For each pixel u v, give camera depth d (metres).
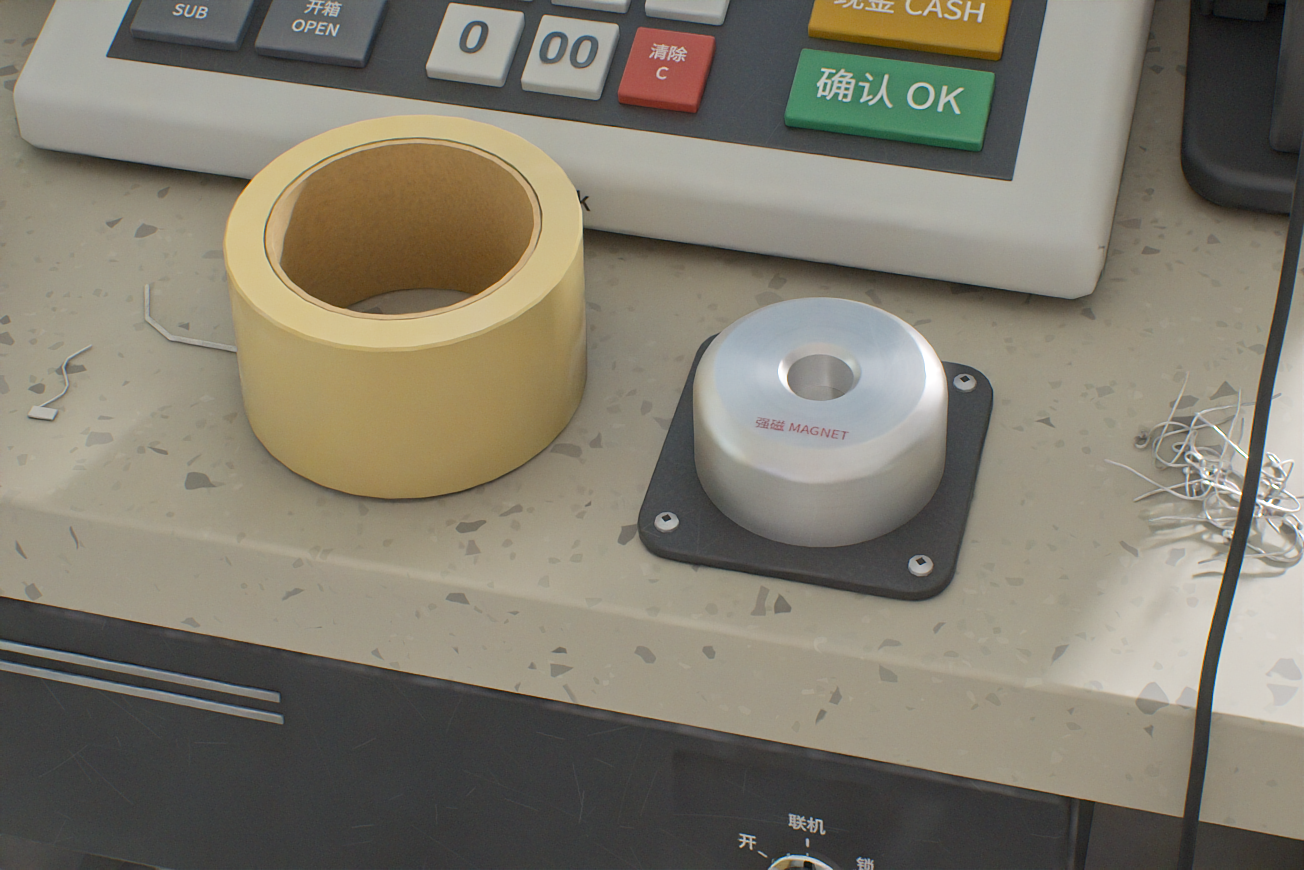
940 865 0.736
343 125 0.826
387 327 0.716
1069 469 0.742
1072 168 0.789
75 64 0.852
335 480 0.740
